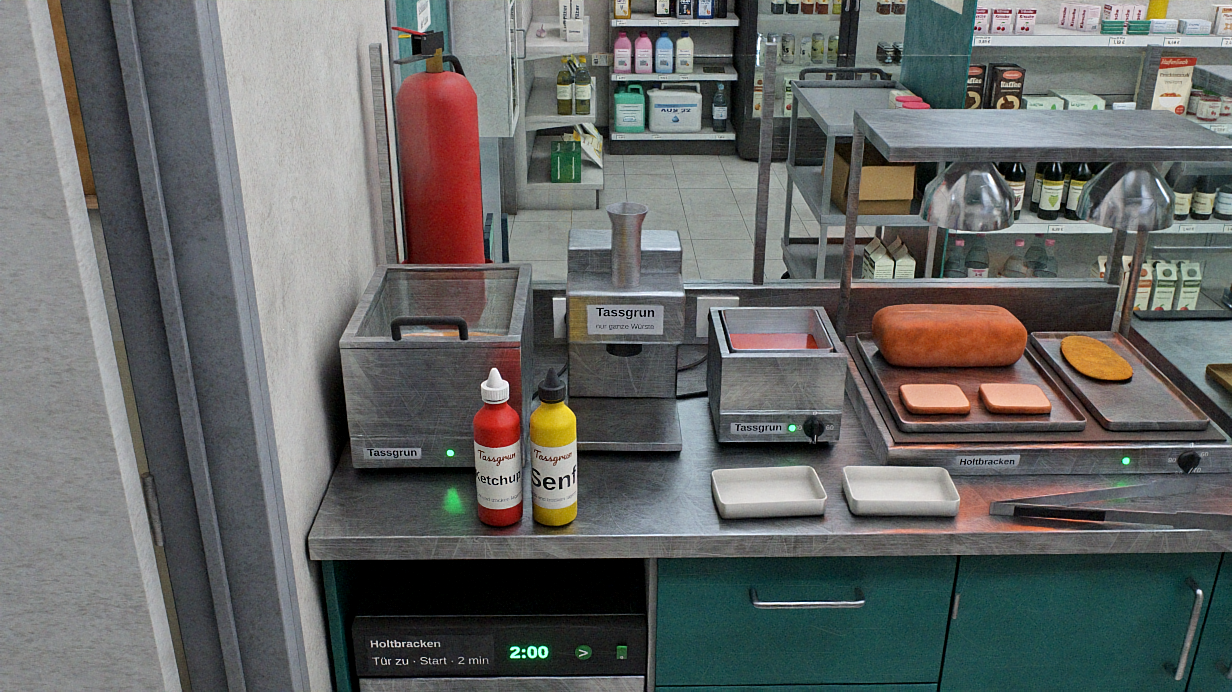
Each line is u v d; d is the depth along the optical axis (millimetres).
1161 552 1660
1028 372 1999
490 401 1582
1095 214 1804
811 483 1752
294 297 1586
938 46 4162
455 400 1726
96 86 1197
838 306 2116
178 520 1419
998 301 2221
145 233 1265
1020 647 1752
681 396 2027
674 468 1805
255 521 1422
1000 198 1766
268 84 1462
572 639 1767
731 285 2211
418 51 2172
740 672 1763
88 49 1181
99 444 1314
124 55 1172
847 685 1778
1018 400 1866
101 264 1953
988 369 2010
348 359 1695
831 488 1750
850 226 2043
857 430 1922
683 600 1704
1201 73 1945
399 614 1783
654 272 1878
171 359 1315
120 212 1254
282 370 1523
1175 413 1857
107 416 1299
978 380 1969
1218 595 1719
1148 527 1650
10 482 1338
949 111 1964
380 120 2067
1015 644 1750
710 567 1681
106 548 1374
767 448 1865
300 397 1616
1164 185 1784
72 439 1312
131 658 1443
